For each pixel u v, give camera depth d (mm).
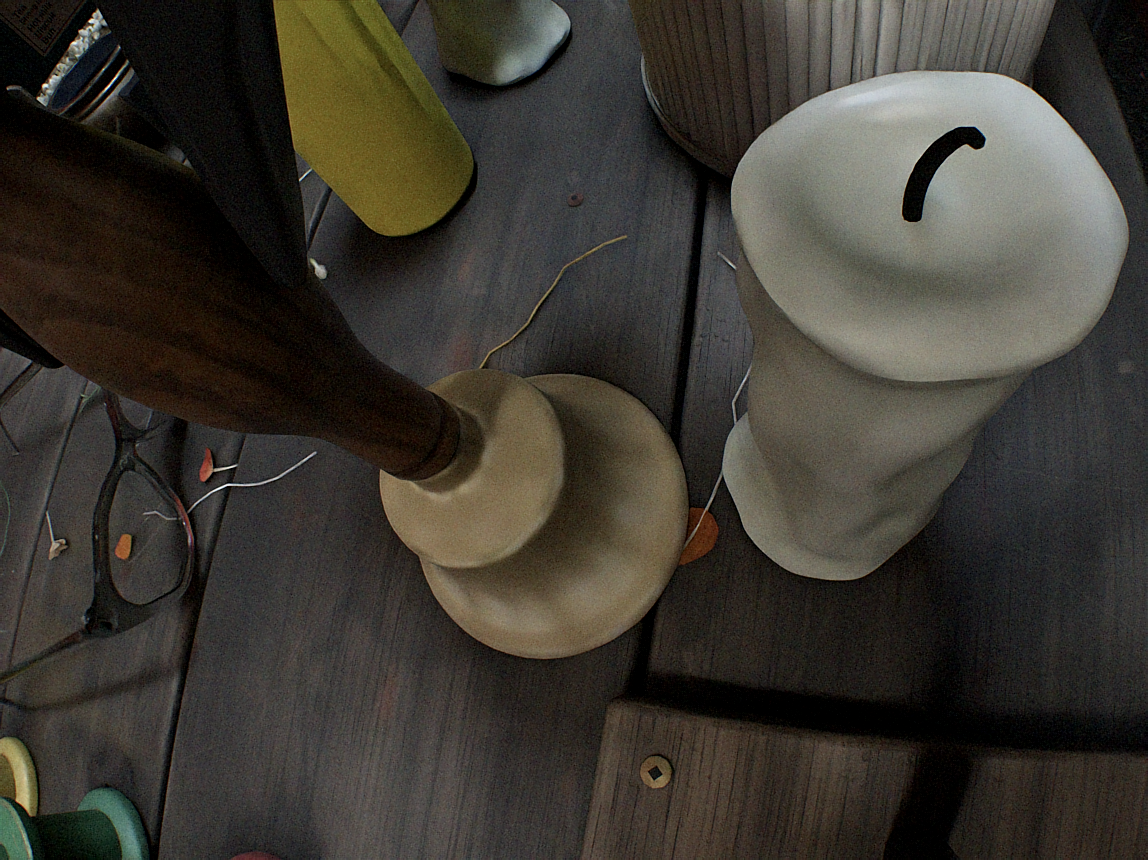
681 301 192
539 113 238
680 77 178
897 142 68
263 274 61
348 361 79
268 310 62
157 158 51
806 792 120
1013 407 151
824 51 137
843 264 60
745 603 156
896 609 144
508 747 160
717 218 197
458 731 165
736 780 125
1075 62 179
